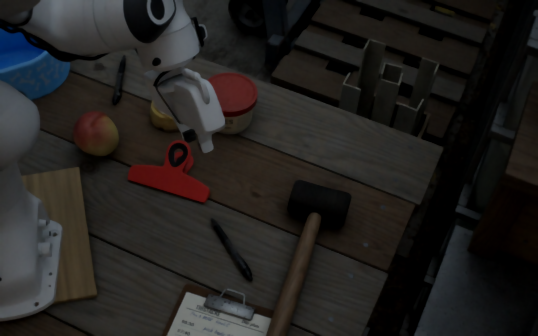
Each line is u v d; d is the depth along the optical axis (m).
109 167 1.336
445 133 2.345
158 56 1.041
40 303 1.137
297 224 1.277
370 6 2.705
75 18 0.946
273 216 1.285
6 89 0.914
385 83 1.922
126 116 1.416
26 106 0.913
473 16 2.714
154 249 1.231
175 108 1.111
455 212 1.302
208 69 1.508
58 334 1.125
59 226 1.226
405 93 2.501
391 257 1.243
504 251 1.194
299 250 1.199
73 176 1.306
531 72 1.090
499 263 1.185
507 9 2.975
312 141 1.398
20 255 1.105
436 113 2.367
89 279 1.177
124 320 1.146
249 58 2.695
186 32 1.045
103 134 1.299
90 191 1.300
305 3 2.662
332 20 2.633
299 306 1.177
